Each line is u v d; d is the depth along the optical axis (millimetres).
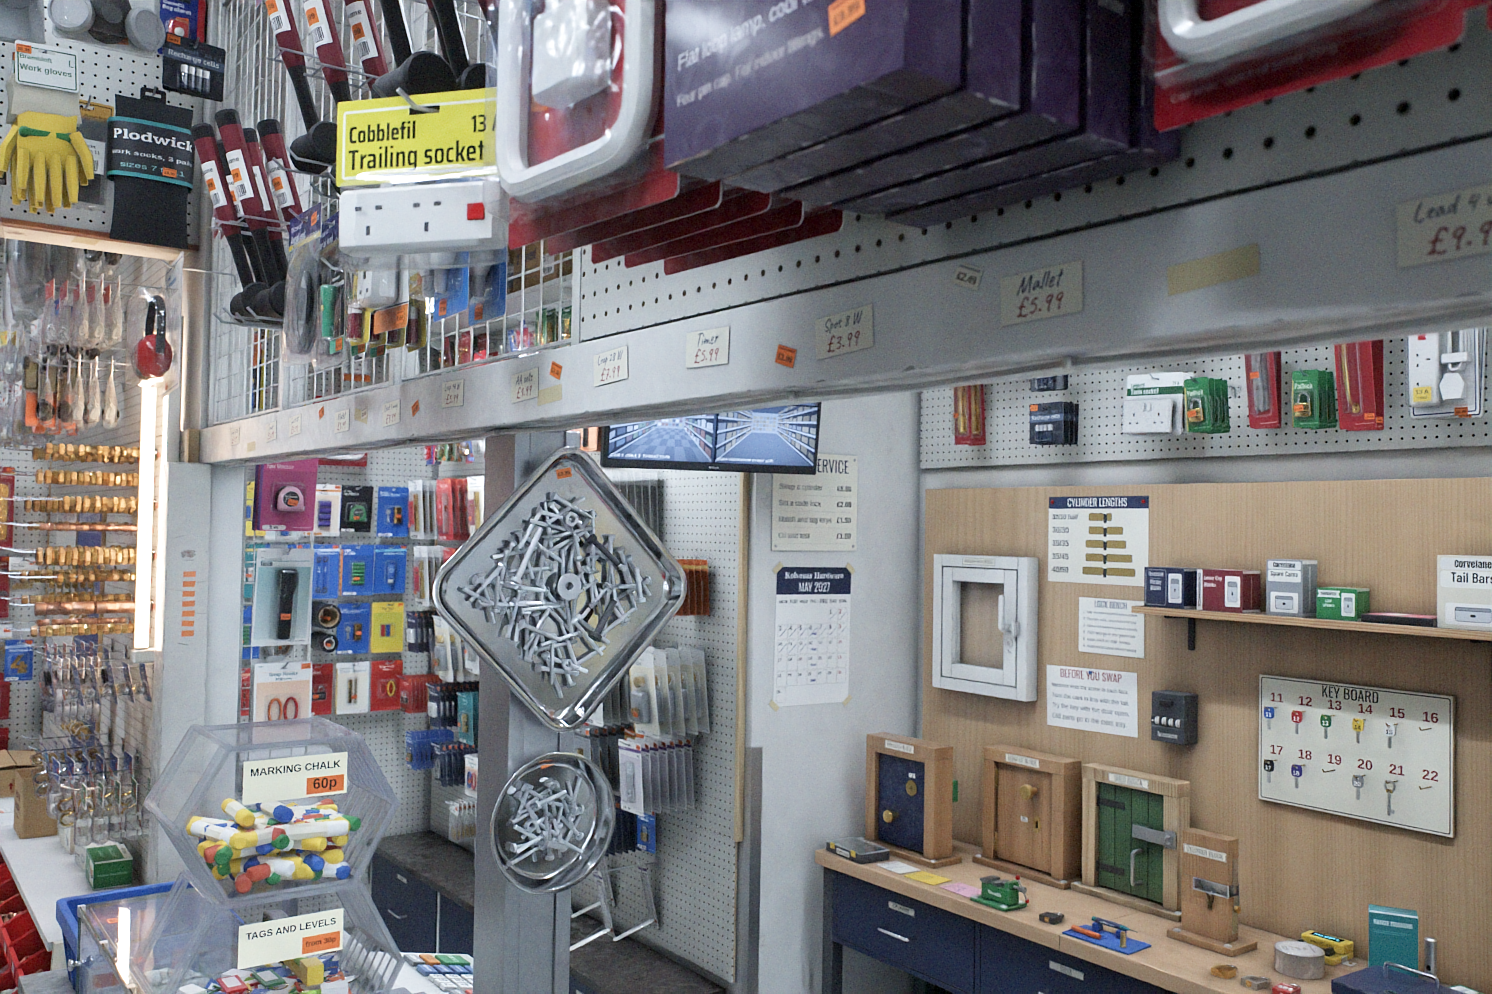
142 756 3046
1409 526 2666
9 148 2388
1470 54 609
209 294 2768
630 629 1603
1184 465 3207
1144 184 760
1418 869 2629
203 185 2790
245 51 2822
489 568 1483
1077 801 3275
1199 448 3151
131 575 3017
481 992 1556
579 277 1374
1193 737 3052
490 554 1484
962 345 879
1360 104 652
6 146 2383
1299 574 2762
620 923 4079
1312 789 2809
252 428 2395
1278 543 2907
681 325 1176
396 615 5256
